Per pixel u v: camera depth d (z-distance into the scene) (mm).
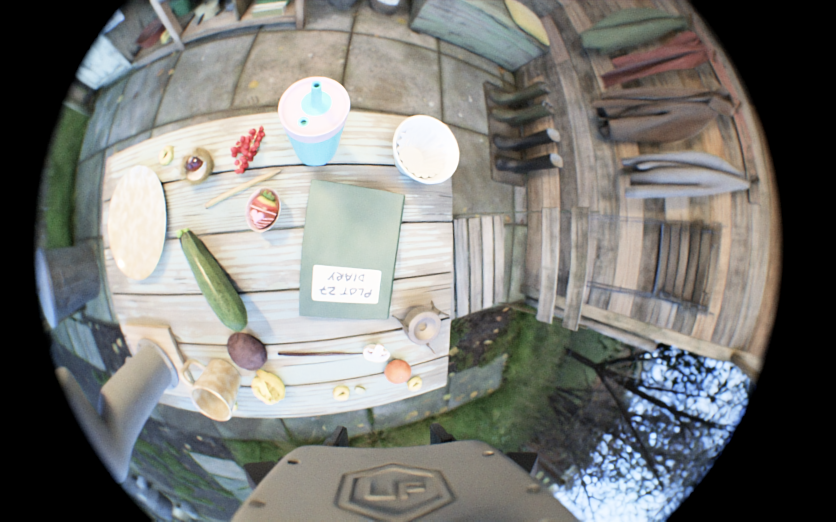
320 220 303
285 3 520
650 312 584
